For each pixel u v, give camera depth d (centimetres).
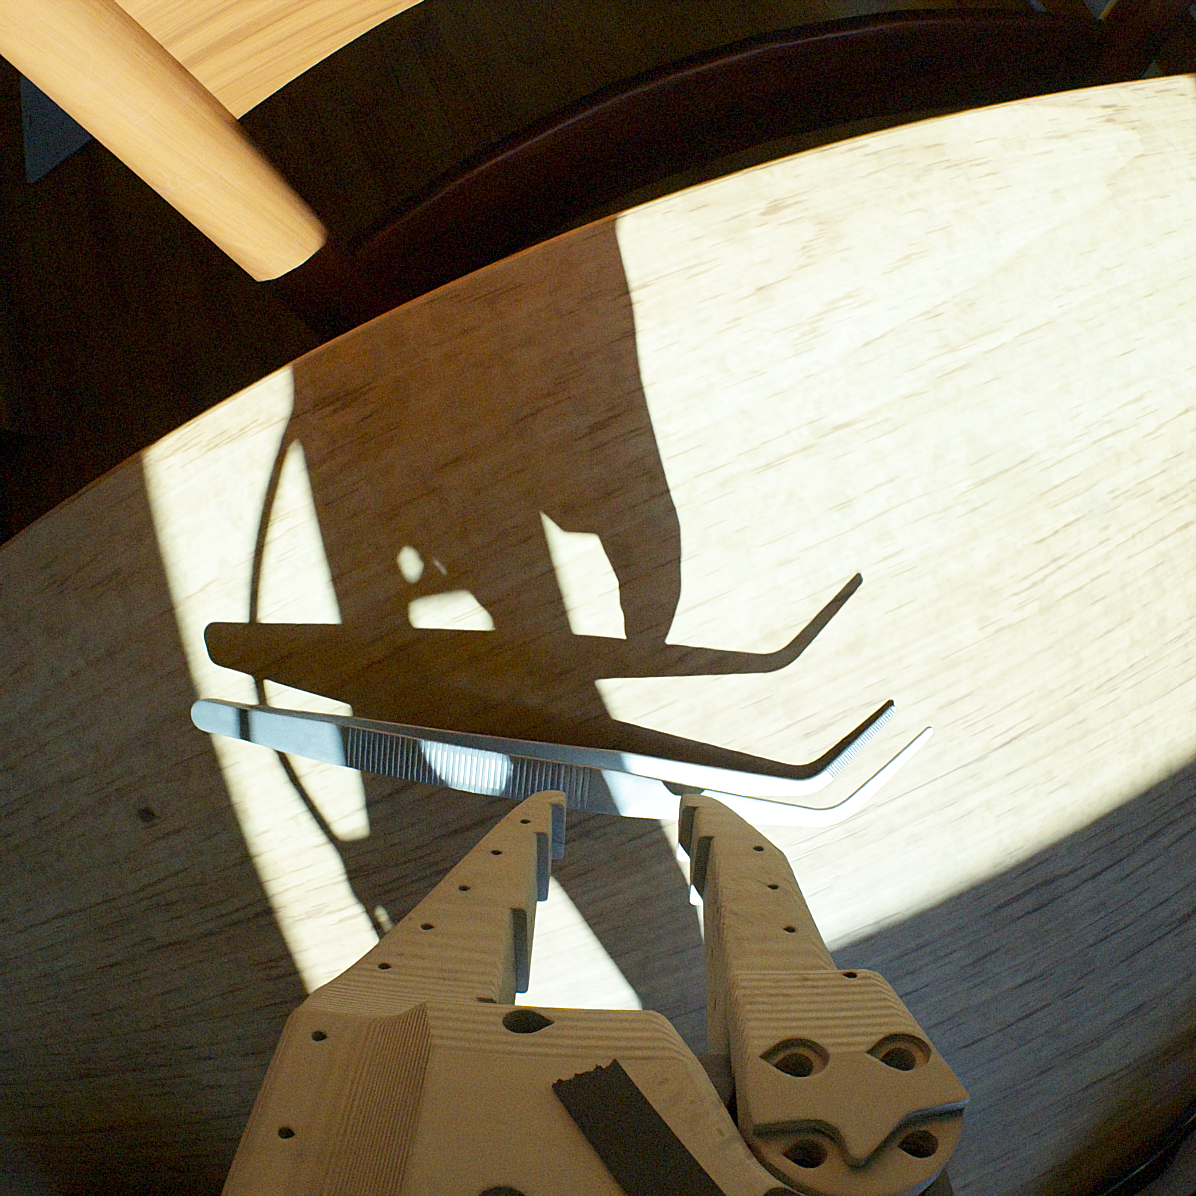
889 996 7.1
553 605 16.7
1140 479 15.7
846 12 87.2
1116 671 15.9
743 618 16.5
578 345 16.5
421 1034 6.4
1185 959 16.0
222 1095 17.9
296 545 17.1
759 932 9.8
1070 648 16.0
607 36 89.7
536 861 12.0
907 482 16.1
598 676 16.7
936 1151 5.1
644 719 16.7
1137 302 15.5
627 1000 17.0
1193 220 15.2
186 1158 18.2
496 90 91.1
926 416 16.0
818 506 16.3
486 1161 5.1
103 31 10.4
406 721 17.0
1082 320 15.6
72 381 96.8
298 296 22.5
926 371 16.0
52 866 18.0
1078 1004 16.2
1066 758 16.1
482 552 16.8
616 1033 6.6
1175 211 15.2
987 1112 16.5
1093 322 15.6
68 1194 18.9
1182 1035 16.0
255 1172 5.3
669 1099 5.7
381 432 16.8
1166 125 15.1
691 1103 5.7
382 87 92.0
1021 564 16.0
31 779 17.9
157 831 17.6
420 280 27.1
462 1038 6.3
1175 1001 16.0
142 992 18.0
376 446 16.9
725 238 16.2
